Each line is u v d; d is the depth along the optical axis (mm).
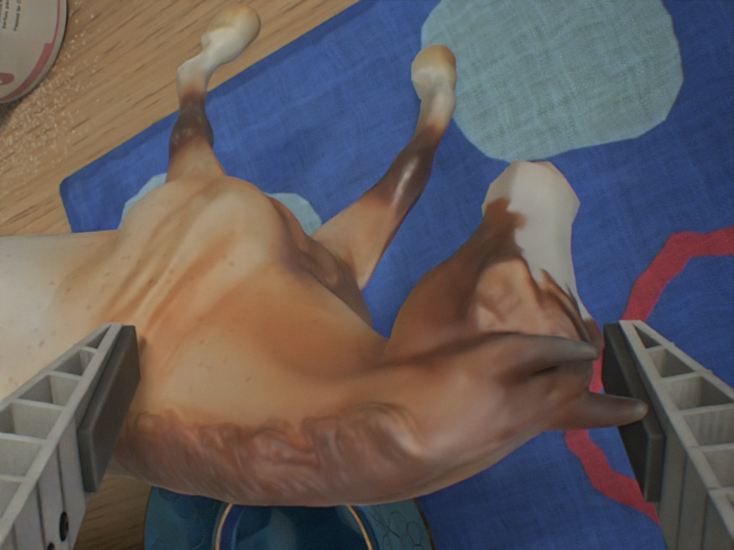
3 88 423
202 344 189
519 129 330
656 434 145
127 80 410
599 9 316
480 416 149
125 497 416
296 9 371
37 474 139
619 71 314
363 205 245
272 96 376
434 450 150
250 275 198
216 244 200
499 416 148
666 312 309
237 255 199
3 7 398
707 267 303
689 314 305
